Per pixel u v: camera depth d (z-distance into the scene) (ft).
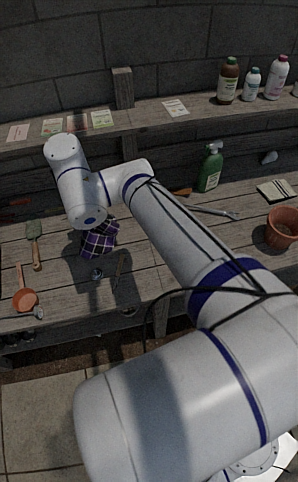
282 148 4.980
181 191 4.344
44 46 2.759
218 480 1.958
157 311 4.147
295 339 0.789
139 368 0.818
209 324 0.972
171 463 0.639
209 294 1.054
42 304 3.376
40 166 4.114
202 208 4.089
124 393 0.742
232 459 0.694
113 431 0.665
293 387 0.727
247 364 0.755
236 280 1.026
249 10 2.890
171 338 5.825
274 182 4.474
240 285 1.004
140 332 5.900
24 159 3.931
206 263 1.204
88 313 3.313
